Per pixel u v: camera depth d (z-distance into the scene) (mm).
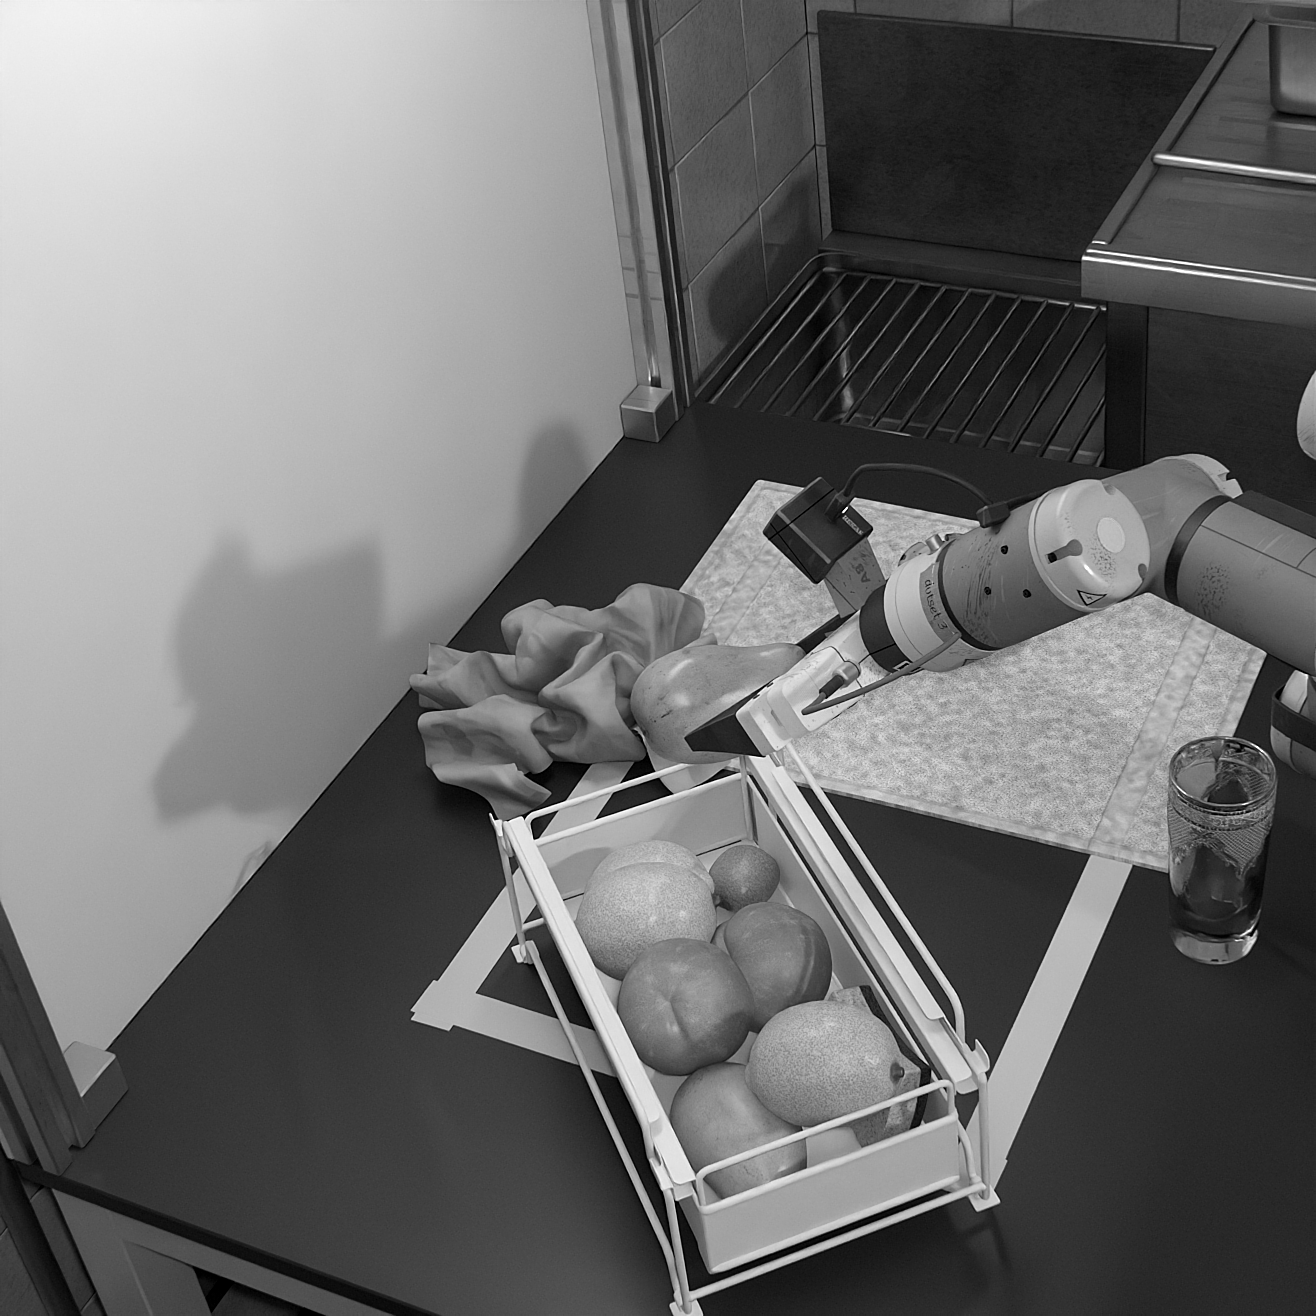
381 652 1768
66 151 1326
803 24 2747
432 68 1672
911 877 1585
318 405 1621
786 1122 1310
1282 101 2132
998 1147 1387
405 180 1668
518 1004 1528
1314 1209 1325
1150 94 2591
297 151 1537
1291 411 1995
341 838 1683
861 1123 1342
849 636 1185
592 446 2037
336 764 1738
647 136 1930
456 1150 1432
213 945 1606
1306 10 2217
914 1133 1286
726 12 2545
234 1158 1446
